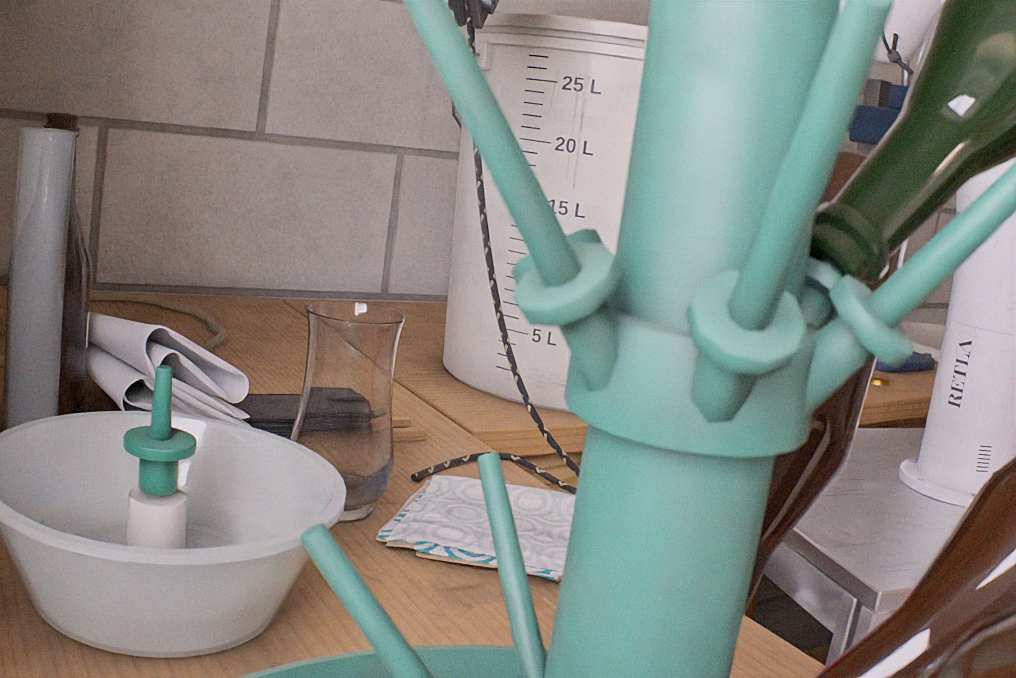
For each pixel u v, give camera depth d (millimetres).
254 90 1436
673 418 261
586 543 286
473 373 1133
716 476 270
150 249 1394
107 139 1342
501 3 1613
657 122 273
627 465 276
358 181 1538
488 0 779
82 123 1324
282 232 1490
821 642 2304
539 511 757
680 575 272
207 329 1228
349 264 1551
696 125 265
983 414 838
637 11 1746
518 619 357
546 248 257
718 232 264
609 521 279
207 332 1214
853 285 269
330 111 1499
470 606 620
